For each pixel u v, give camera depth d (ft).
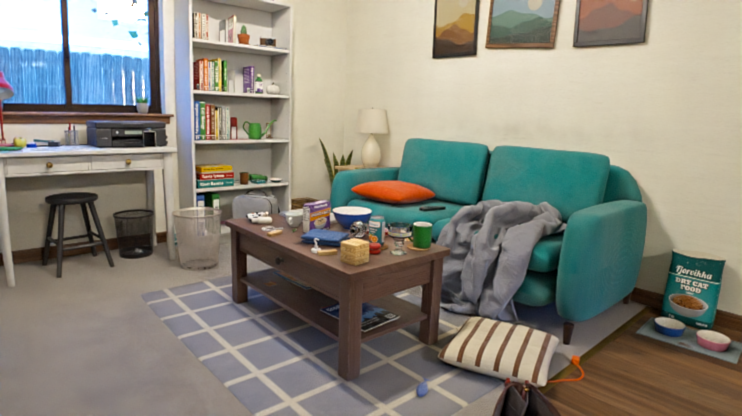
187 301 7.699
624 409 5.111
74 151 8.187
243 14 11.489
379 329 5.943
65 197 8.784
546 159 8.307
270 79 12.303
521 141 9.875
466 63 10.724
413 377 5.679
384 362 6.014
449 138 11.331
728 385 5.590
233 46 10.657
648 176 8.043
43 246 9.489
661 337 6.920
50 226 8.978
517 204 7.535
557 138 9.260
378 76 12.983
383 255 5.920
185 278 8.820
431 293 6.355
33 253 9.349
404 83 12.266
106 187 10.152
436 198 10.206
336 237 6.272
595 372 5.910
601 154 7.777
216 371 5.627
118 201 10.371
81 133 9.638
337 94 13.986
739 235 7.079
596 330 7.160
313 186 13.963
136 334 6.493
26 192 9.127
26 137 8.972
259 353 6.114
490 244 7.341
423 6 11.502
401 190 9.468
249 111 12.058
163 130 9.610
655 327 7.146
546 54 9.238
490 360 5.569
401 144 12.581
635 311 7.940
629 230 7.137
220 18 11.119
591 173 7.709
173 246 9.827
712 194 7.316
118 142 9.043
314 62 13.253
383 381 5.569
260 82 11.401
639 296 8.314
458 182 9.688
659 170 7.895
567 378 5.760
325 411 4.944
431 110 11.667
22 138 8.323
